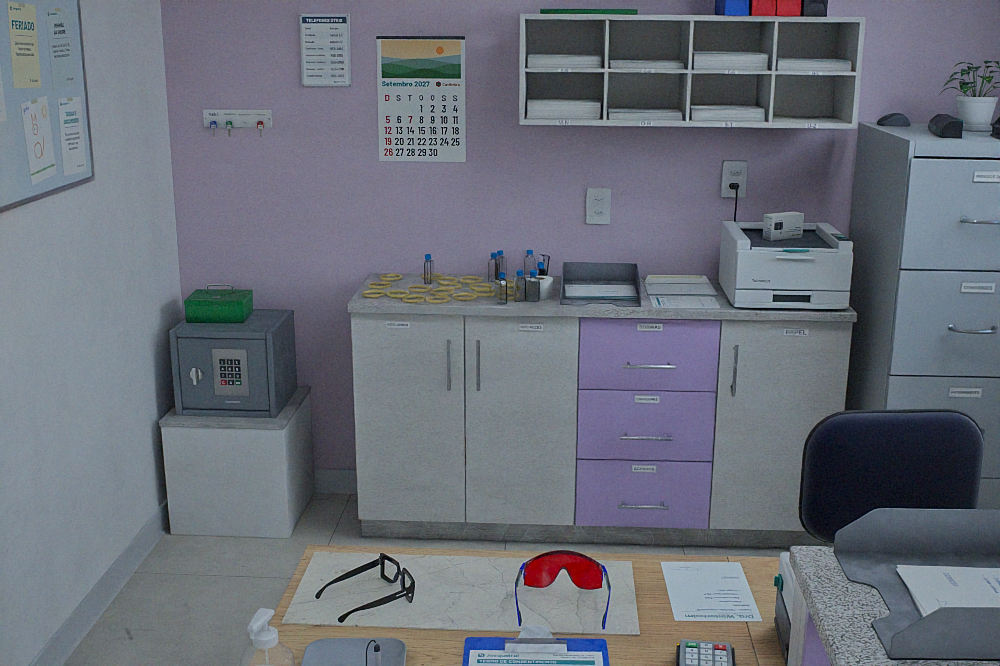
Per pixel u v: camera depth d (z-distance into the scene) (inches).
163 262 149.83
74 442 122.97
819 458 92.95
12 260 108.12
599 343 138.02
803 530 143.37
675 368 136.58
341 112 148.86
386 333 139.16
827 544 147.86
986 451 131.62
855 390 144.37
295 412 150.61
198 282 156.40
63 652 119.98
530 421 141.31
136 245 140.11
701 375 138.43
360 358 140.24
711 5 142.57
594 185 149.70
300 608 73.96
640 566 80.17
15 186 107.43
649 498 143.30
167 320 151.81
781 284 134.12
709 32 143.19
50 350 116.73
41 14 111.83
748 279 134.18
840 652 47.85
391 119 148.56
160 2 146.13
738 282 134.35
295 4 145.33
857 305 144.19
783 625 68.43
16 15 106.54
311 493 161.91
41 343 114.64
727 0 131.57
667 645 69.98
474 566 79.85
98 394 129.28
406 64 146.50
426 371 140.24
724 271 143.22
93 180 125.24
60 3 116.03
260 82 148.34
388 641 69.32
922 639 46.95
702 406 139.53
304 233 153.65
